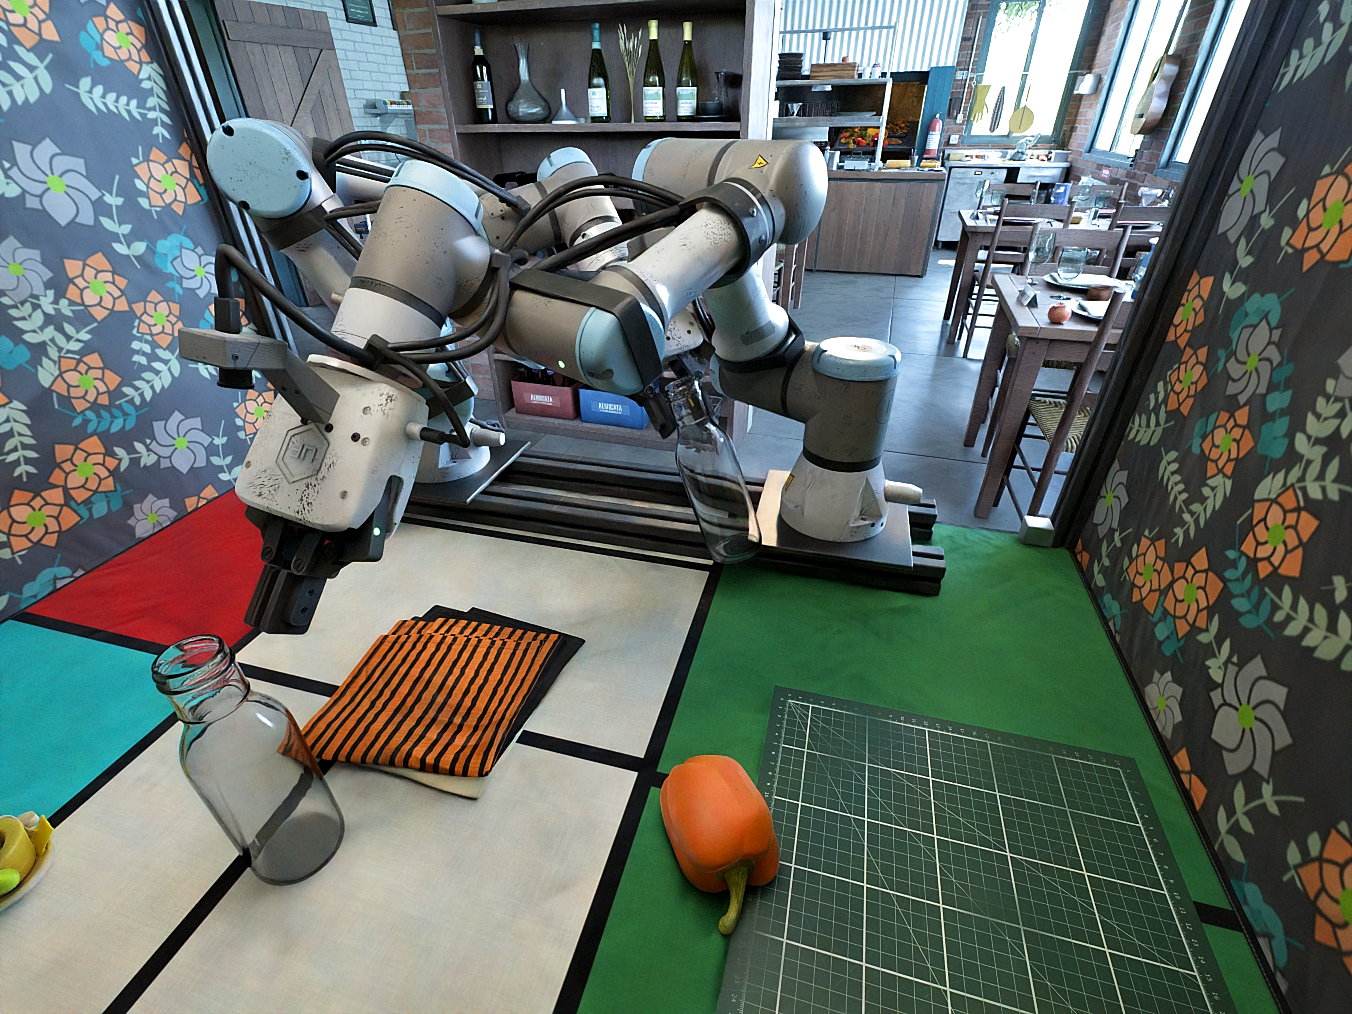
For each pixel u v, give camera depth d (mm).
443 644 621
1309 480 414
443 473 828
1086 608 677
